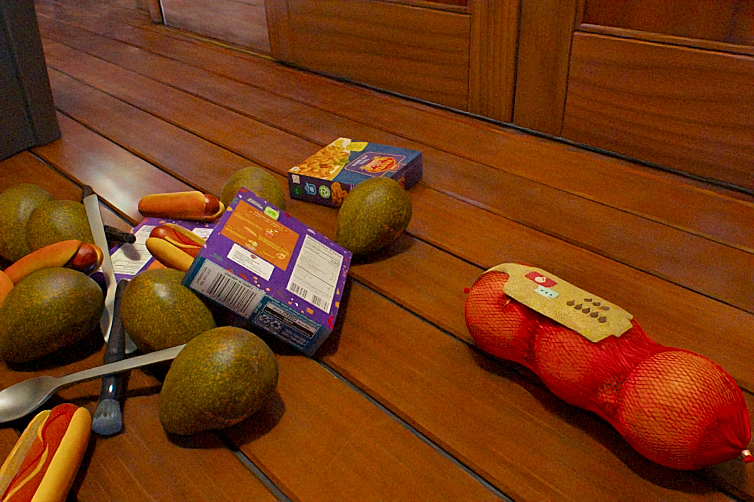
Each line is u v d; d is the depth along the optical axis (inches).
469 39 40.23
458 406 20.32
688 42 30.99
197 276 21.33
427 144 39.32
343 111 44.87
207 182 35.64
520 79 38.52
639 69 33.08
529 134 39.80
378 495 17.59
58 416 18.87
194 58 59.02
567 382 18.61
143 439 19.69
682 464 16.92
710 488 17.40
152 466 18.79
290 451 19.03
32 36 38.89
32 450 17.86
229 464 18.73
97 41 66.43
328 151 34.74
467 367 21.85
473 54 40.36
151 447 19.41
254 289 21.37
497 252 28.09
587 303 19.18
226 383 18.20
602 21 33.95
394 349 22.81
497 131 40.54
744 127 30.49
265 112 45.37
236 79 52.83
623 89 34.10
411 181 33.85
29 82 39.31
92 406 21.01
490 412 20.05
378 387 21.20
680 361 17.03
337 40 49.30
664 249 27.76
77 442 18.34
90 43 65.77
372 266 27.55
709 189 32.43
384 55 46.19
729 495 17.47
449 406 20.33
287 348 23.08
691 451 16.51
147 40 65.97
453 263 27.50
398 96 47.27
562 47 35.73
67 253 22.79
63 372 22.50
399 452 18.83
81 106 48.15
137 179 36.35
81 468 18.84
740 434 16.47
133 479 18.42
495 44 38.89
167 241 23.25
